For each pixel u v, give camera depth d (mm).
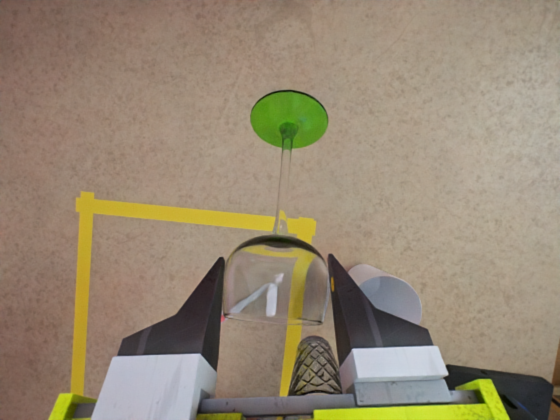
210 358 132
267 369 425
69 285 440
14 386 460
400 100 382
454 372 388
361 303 137
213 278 153
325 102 390
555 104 368
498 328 394
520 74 369
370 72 383
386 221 395
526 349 394
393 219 395
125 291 433
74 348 447
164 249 423
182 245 421
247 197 408
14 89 423
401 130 385
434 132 382
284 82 392
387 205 394
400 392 115
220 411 115
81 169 424
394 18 375
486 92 373
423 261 396
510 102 372
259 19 389
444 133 381
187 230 419
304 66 389
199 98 403
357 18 379
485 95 374
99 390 449
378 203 395
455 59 373
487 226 386
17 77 421
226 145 405
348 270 405
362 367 112
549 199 377
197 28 396
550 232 380
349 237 401
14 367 458
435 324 401
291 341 419
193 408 106
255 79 395
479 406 112
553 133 371
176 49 400
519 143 375
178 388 108
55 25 411
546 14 361
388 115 385
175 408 103
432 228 391
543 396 381
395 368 112
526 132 373
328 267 170
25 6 413
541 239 382
